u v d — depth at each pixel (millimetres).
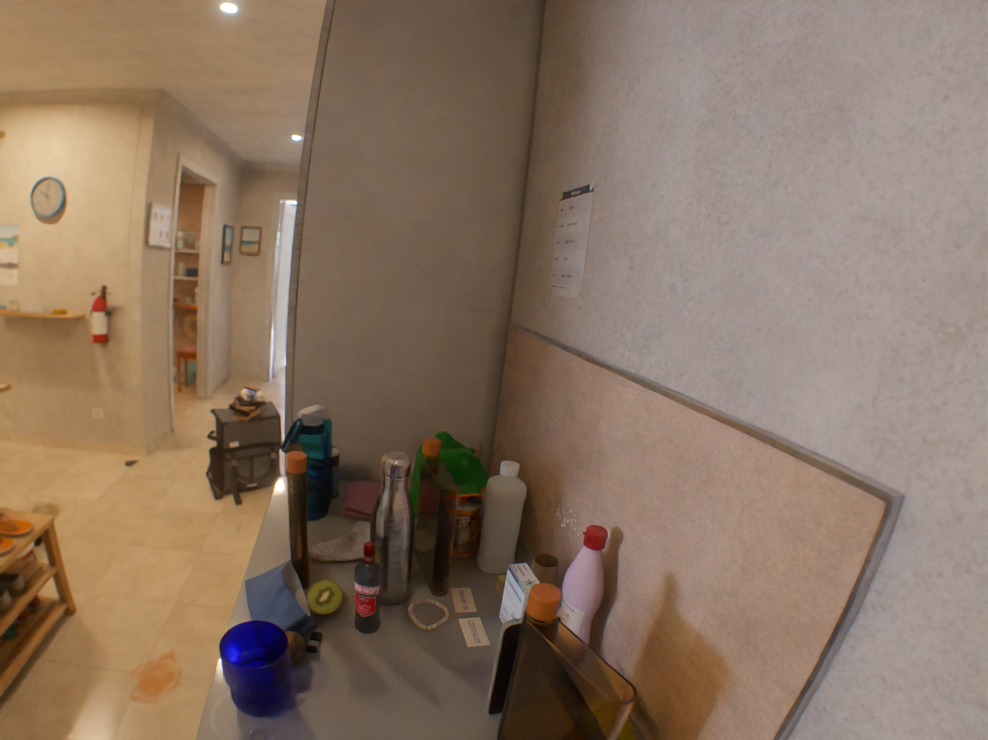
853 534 282
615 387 656
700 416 476
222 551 2033
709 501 448
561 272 892
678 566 482
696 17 485
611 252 711
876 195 286
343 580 746
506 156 1089
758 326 417
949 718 186
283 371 5729
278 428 2729
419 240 1085
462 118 1044
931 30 218
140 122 2380
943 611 211
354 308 1083
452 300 1135
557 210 926
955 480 221
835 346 329
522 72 1049
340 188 1016
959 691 186
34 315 2308
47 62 1736
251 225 4744
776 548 354
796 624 317
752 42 400
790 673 309
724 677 381
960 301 225
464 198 1088
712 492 446
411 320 1122
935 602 218
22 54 1594
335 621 642
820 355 343
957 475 220
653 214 600
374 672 555
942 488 229
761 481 383
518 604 637
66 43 1579
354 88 969
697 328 509
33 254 2353
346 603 688
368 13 932
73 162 2308
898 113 258
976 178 207
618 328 683
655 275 595
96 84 2133
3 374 2436
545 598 414
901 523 255
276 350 5316
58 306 2473
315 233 1024
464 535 855
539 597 415
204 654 1396
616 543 614
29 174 2233
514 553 832
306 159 984
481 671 581
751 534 386
